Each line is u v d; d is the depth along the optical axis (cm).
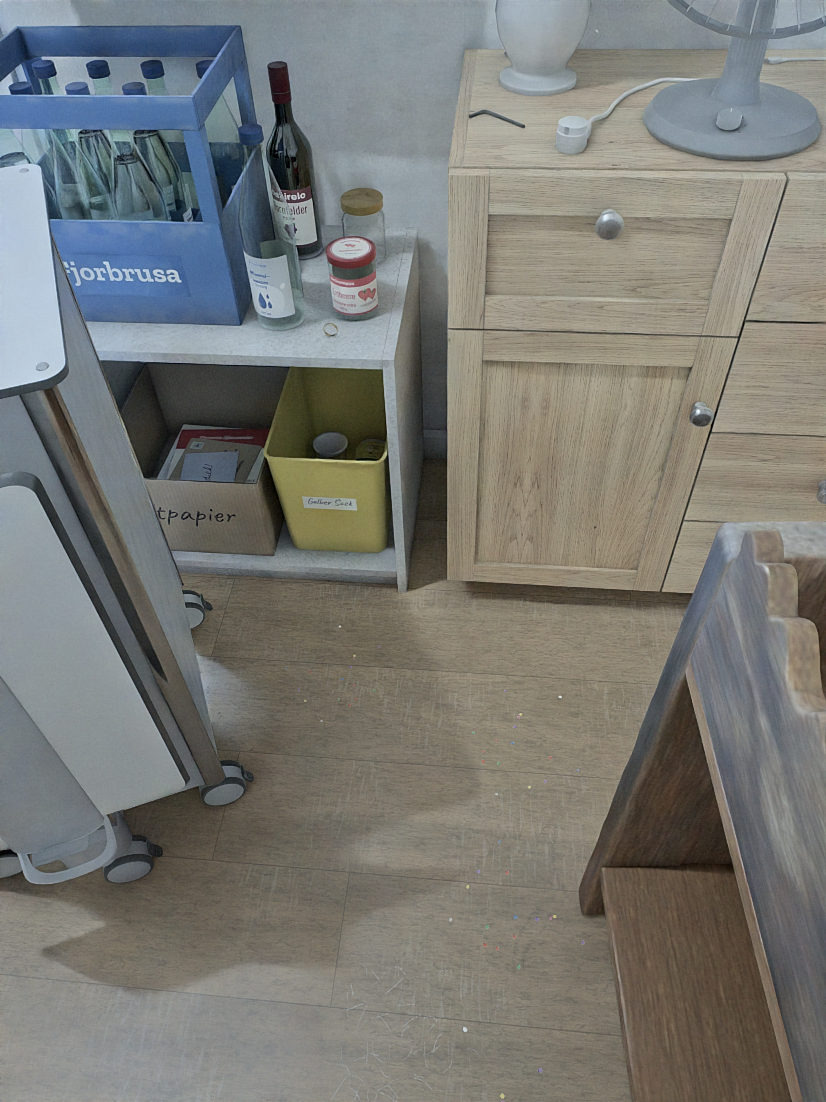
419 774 141.3
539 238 107.3
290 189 135.2
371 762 143.1
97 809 107.5
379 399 176.7
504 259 110.0
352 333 130.0
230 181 142.0
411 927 125.1
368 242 127.4
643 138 106.1
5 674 84.3
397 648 158.4
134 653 104.1
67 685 88.7
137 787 107.3
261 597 167.5
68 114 109.9
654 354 117.8
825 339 113.4
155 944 124.7
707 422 121.8
